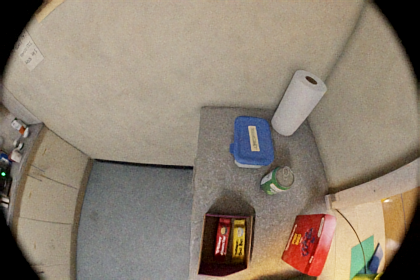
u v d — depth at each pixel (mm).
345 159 298
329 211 318
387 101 140
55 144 804
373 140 194
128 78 421
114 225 1044
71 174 990
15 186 328
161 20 256
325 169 391
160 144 896
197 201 371
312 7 177
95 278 688
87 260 785
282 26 250
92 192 1208
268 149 368
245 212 350
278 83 426
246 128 407
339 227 282
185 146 906
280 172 294
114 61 349
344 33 199
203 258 285
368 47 151
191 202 1192
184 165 1270
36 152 587
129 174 1335
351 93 259
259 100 511
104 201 1166
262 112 536
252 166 397
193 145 889
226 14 245
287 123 421
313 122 472
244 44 317
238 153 363
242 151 369
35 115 539
